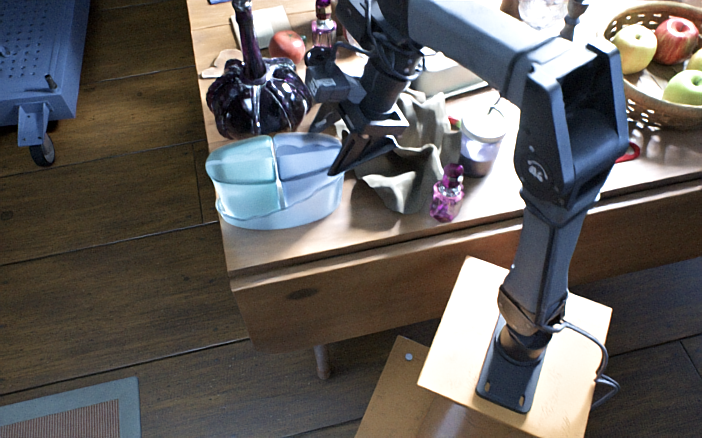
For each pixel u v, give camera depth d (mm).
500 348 814
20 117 1816
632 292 1646
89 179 1865
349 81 704
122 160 1905
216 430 1454
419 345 1554
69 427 1453
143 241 1743
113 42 2205
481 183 925
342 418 1468
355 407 1482
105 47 2191
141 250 1727
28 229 1767
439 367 816
